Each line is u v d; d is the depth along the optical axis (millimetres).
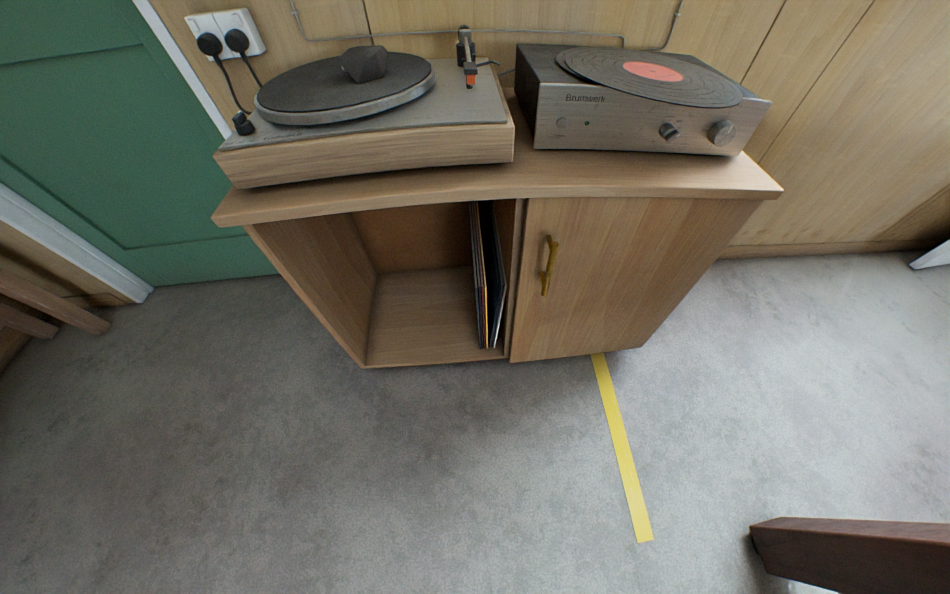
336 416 916
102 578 625
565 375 1020
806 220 1177
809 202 1086
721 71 672
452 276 1120
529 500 801
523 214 500
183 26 485
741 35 605
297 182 425
